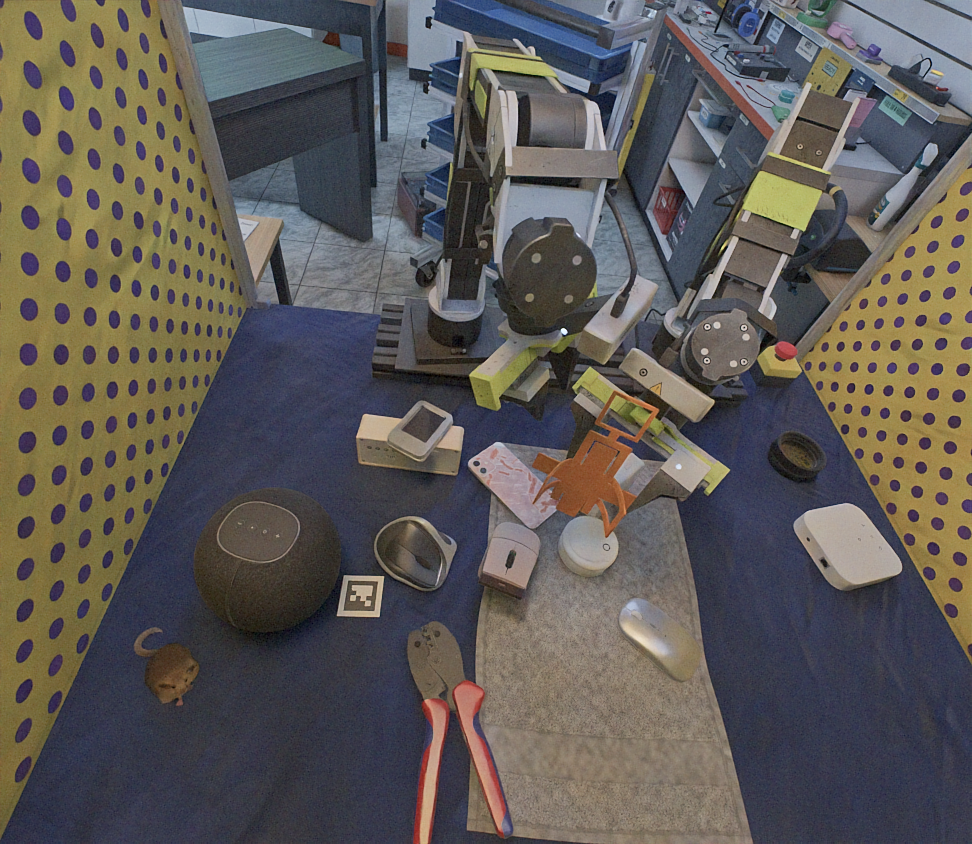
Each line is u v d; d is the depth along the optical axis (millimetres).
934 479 779
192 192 703
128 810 478
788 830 550
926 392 803
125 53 539
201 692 546
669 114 2709
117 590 597
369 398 843
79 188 488
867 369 916
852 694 654
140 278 598
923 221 832
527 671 607
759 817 553
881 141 1813
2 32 392
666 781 558
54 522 489
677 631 645
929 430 794
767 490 850
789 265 1490
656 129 2863
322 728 543
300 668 575
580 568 681
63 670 518
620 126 1586
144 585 605
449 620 635
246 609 498
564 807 529
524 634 634
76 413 508
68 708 519
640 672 627
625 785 549
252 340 884
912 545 806
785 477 873
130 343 589
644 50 1430
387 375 867
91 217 507
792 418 973
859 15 2091
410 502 732
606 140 1633
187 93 660
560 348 441
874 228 1763
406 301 946
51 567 490
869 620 725
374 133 2636
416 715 564
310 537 529
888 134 1786
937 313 796
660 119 2819
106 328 544
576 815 526
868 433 903
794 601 726
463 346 868
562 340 438
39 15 426
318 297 2193
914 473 812
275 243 1415
